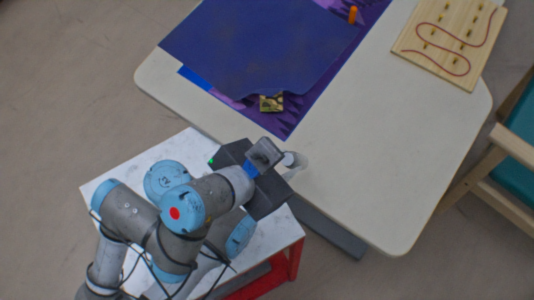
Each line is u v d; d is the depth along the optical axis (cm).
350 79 113.4
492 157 127.3
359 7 120.9
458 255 175.9
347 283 173.9
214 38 118.4
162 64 116.6
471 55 113.6
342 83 113.0
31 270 178.6
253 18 120.3
